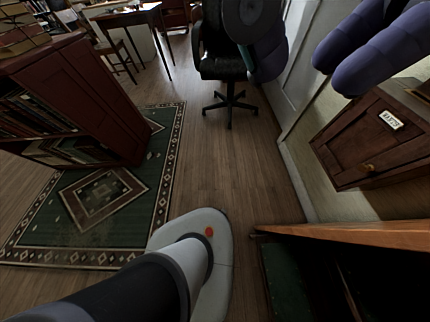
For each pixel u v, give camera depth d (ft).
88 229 2.502
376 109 0.968
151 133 3.979
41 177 3.333
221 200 2.676
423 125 0.717
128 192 2.906
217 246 1.555
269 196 2.650
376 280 0.904
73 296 0.322
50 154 2.716
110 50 5.043
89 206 2.775
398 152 0.853
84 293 0.337
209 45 3.357
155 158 3.411
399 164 0.851
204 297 1.303
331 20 1.932
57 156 2.783
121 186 3.006
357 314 0.825
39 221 2.646
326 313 1.666
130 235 2.398
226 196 2.717
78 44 1.880
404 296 0.839
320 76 1.873
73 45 1.808
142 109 4.768
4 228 2.611
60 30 7.698
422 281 0.871
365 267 0.953
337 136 1.344
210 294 1.313
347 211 1.614
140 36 6.610
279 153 3.237
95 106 2.150
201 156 3.360
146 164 3.320
